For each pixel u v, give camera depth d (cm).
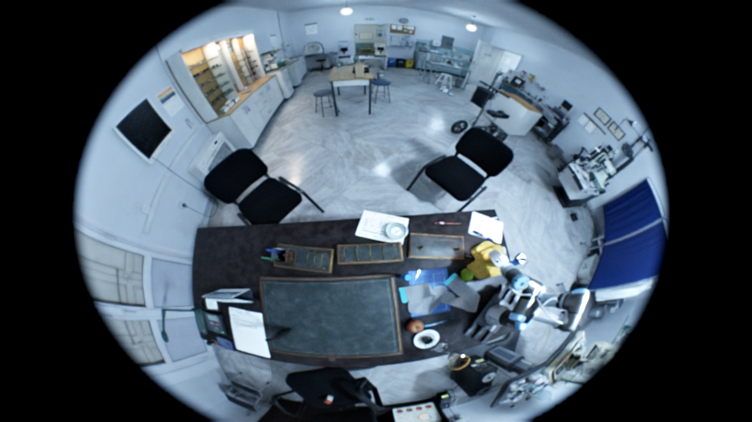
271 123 232.4
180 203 110.7
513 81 249.2
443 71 396.3
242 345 48.6
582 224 160.0
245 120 163.4
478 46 211.8
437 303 63.0
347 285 65.6
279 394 40.1
